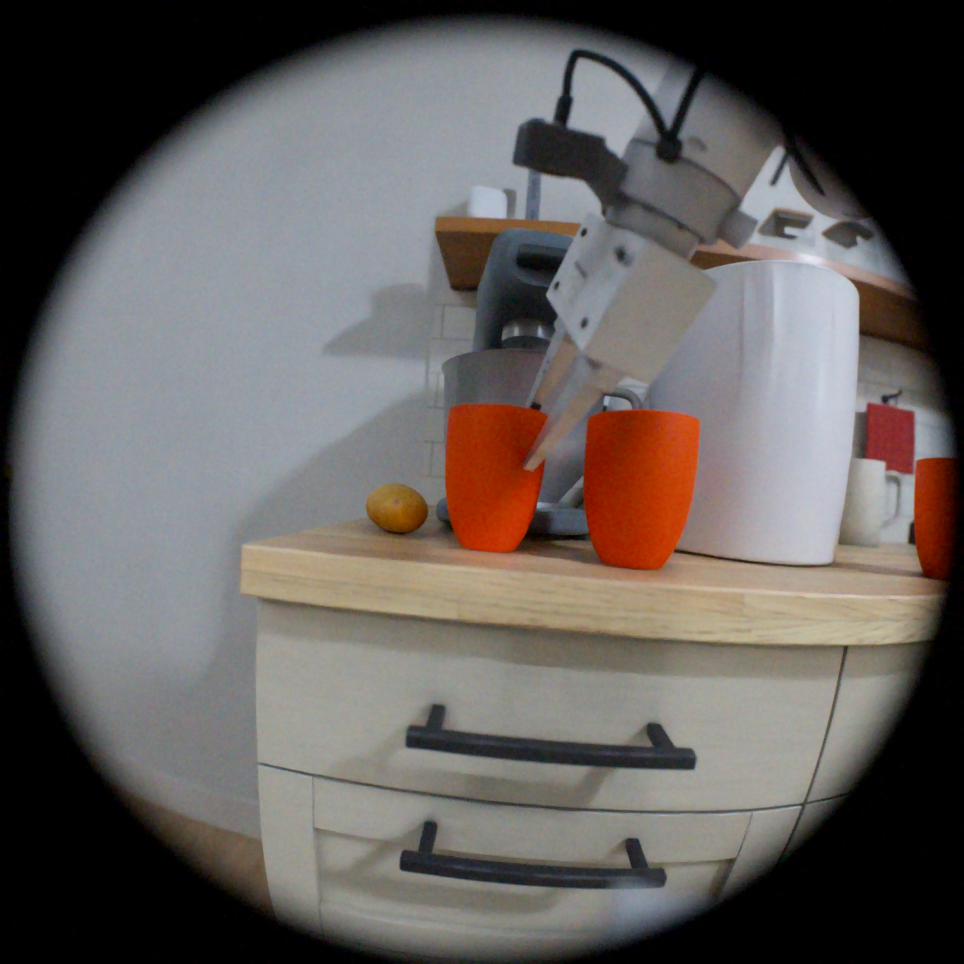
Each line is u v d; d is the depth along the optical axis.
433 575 0.279
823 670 0.283
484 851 0.301
